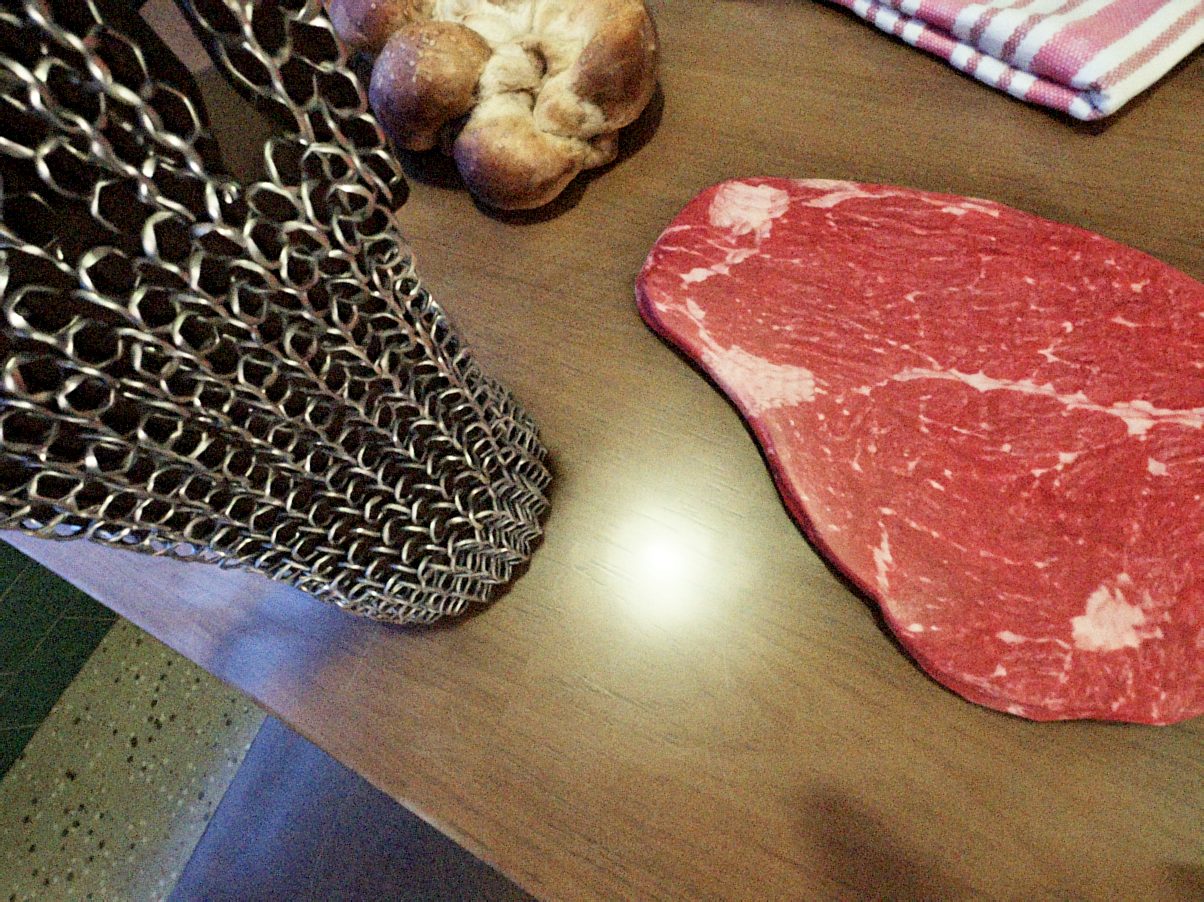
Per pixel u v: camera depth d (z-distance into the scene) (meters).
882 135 0.272
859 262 0.230
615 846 0.185
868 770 0.182
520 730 0.203
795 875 0.175
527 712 0.204
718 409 0.235
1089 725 0.178
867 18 0.294
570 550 0.223
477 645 0.216
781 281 0.231
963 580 0.182
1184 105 0.251
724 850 0.180
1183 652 0.167
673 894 0.179
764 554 0.211
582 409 0.245
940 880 0.170
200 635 0.235
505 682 0.209
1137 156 0.246
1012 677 0.169
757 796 0.184
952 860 0.171
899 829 0.176
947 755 0.180
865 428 0.204
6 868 0.947
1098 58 0.239
